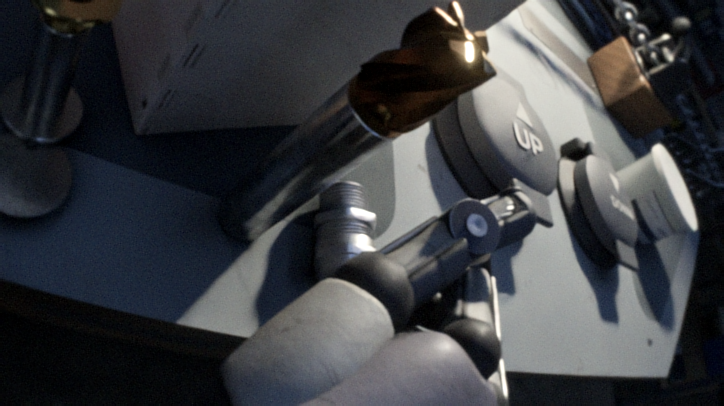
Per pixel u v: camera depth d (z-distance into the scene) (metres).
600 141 0.525
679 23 0.520
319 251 0.178
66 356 0.736
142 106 0.152
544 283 0.304
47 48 0.111
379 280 0.095
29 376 0.675
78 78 0.152
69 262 0.129
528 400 1.536
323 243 0.180
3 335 0.672
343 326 0.084
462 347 0.091
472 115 0.279
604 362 0.322
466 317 0.100
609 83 0.612
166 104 0.150
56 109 0.131
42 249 0.124
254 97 0.173
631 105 0.602
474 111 0.279
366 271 0.095
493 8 0.175
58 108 0.132
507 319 0.261
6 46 0.136
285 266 0.181
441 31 0.101
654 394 1.824
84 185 0.141
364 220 0.184
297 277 0.183
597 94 0.612
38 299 0.128
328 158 0.128
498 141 0.273
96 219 0.140
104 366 0.776
